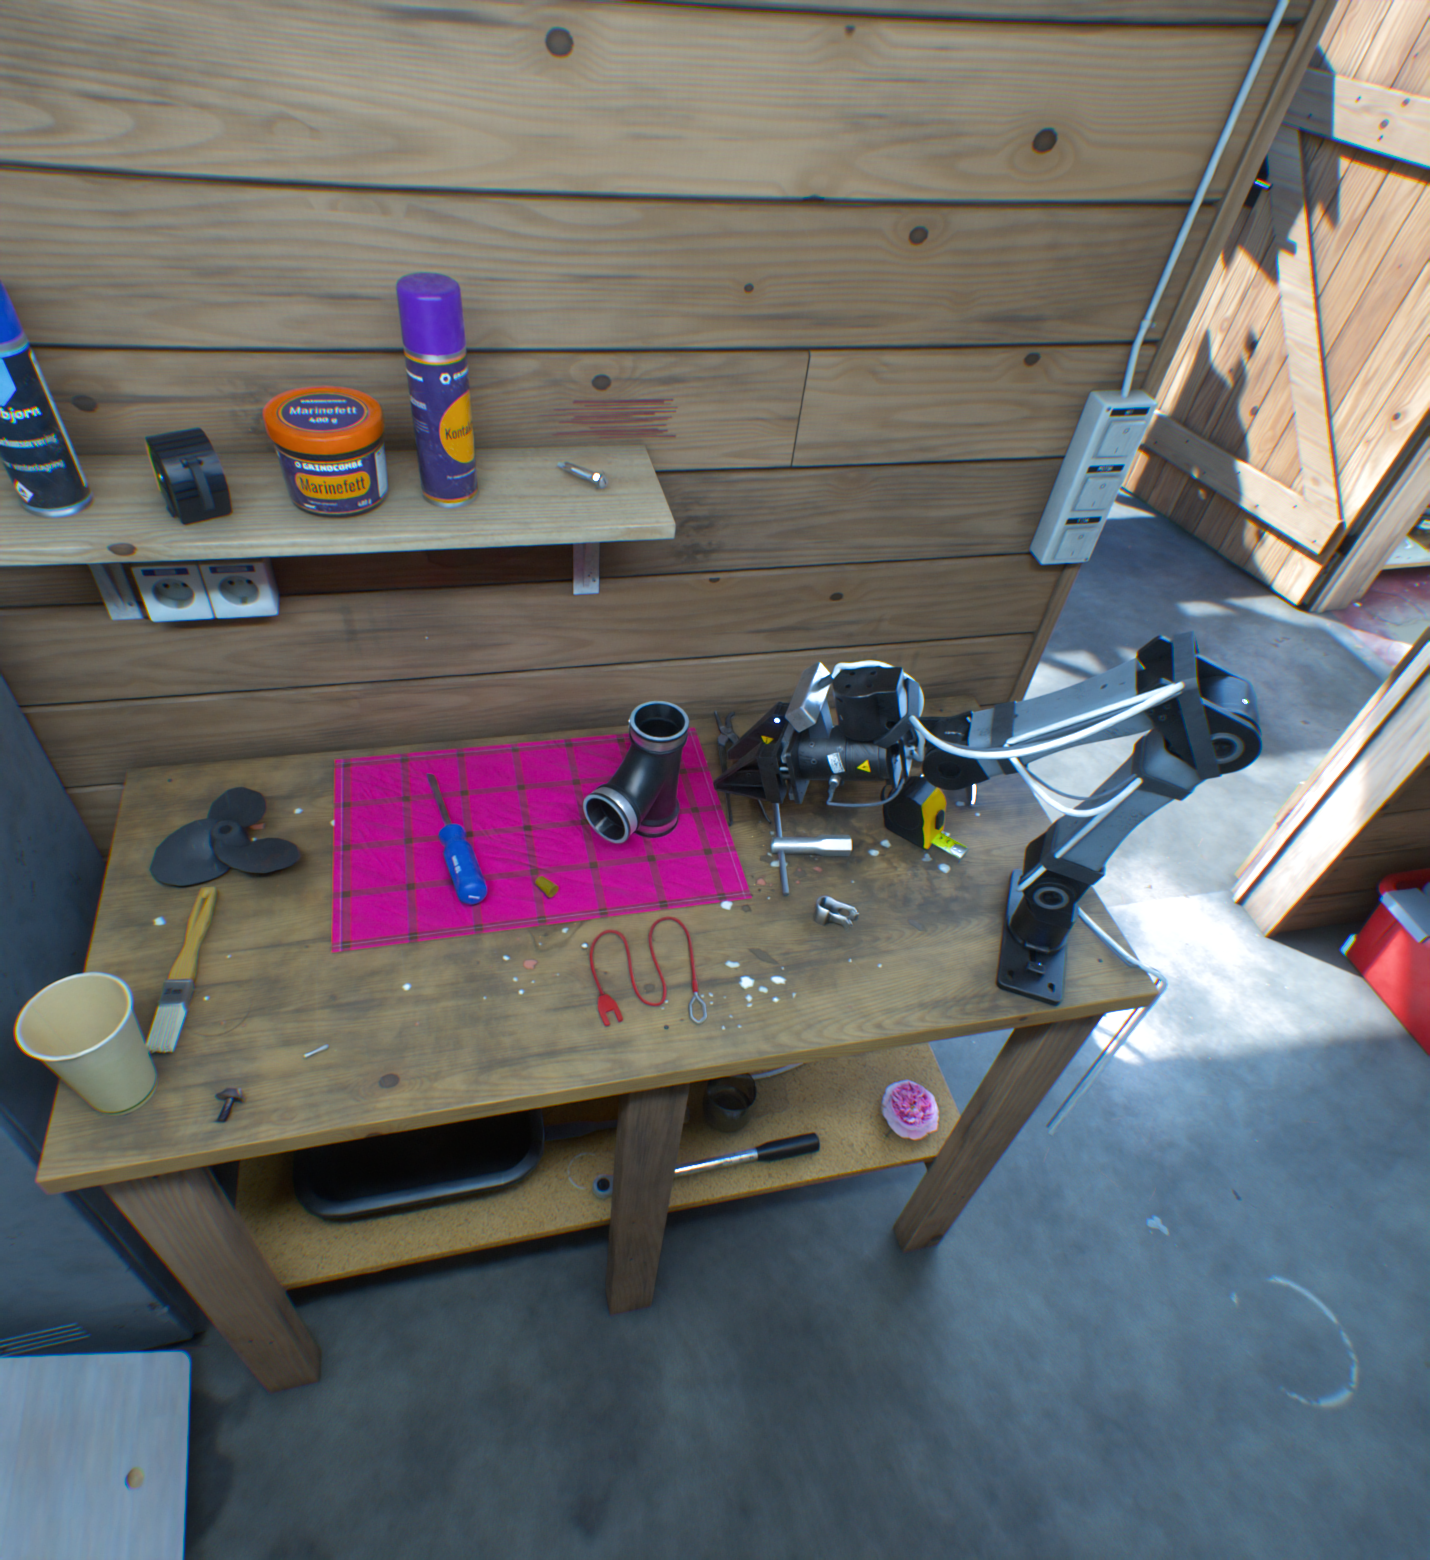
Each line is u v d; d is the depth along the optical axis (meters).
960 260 1.065
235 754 1.332
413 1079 1.034
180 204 0.885
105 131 0.843
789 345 1.090
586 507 1.031
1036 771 2.750
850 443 1.193
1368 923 2.307
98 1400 1.417
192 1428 1.564
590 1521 1.521
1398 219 2.872
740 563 1.285
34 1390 1.368
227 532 0.946
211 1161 0.984
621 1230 1.434
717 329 1.060
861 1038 1.111
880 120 0.956
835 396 1.145
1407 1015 2.247
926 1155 1.639
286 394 0.961
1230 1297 1.826
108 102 0.831
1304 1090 2.132
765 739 1.177
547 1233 1.513
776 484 1.212
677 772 1.226
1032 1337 1.748
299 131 0.866
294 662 1.247
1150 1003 1.204
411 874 1.214
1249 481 3.407
